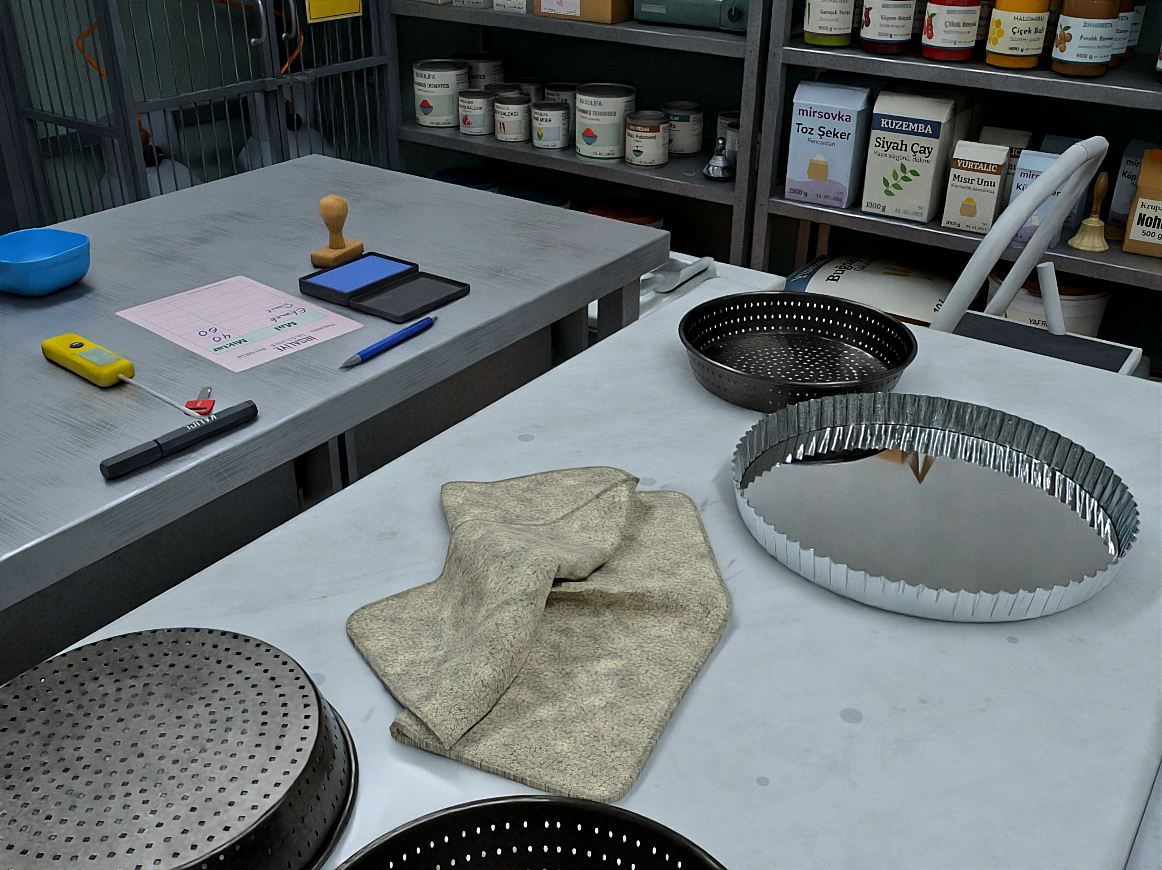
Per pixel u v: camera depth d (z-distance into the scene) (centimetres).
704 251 342.8
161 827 50.4
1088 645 69.0
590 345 162.1
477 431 92.4
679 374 102.5
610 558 75.8
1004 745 61.4
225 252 130.0
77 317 112.5
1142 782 59.6
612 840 52.0
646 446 90.5
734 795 58.0
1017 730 62.4
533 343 140.7
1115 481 82.0
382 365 103.4
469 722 60.4
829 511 81.9
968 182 247.9
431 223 140.4
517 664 63.0
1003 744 61.5
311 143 327.1
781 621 70.8
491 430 92.6
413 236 135.9
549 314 121.9
